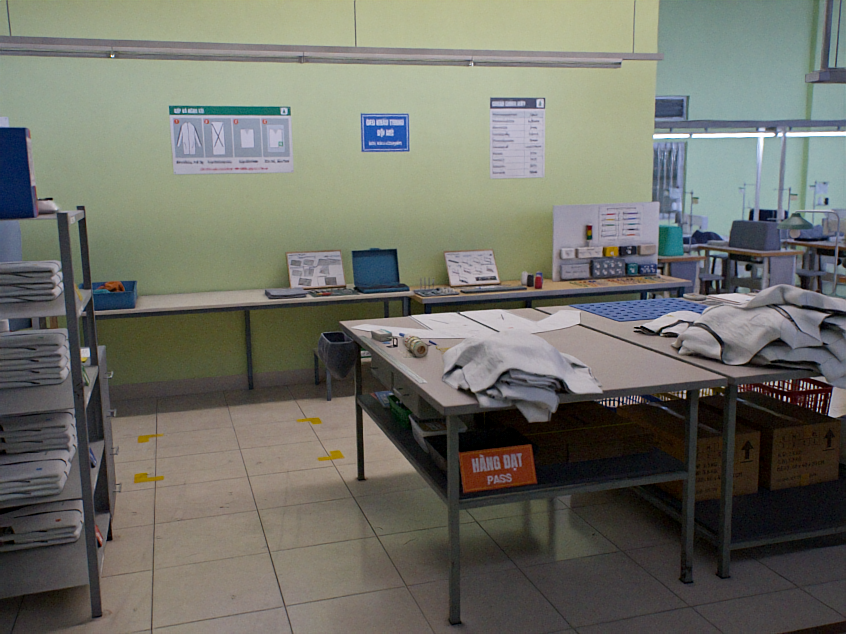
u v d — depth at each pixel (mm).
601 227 7058
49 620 3230
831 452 4030
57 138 5979
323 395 6395
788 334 3270
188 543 3867
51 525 3544
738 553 3669
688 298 5087
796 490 3950
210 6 6133
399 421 3977
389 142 6671
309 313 6705
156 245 6286
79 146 6028
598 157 7224
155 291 6336
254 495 4425
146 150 6161
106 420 4010
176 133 6199
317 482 4592
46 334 3509
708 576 3467
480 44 6763
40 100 5911
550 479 3236
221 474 4747
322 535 3919
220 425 5679
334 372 4239
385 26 6520
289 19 6306
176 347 6446
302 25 6340
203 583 3486
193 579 3522
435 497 4347
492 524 4003
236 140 6329
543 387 2943
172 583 3492
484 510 4170
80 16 5900
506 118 6923
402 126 6681
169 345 6429
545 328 4228
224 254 6440
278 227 6526
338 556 3701
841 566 3543
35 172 5973
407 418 3876
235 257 6467
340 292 6236
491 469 3158
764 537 3483
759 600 3274
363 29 6475
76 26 5903
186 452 5139
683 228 11635
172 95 6153
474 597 3325
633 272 7162
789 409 4218
